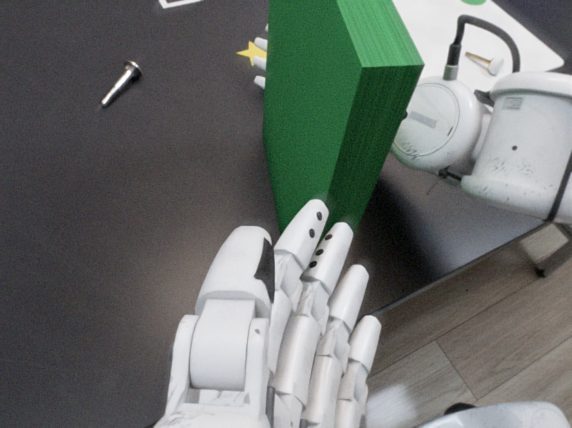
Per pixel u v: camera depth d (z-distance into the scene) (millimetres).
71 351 359
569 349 1225
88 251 408
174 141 488
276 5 337
